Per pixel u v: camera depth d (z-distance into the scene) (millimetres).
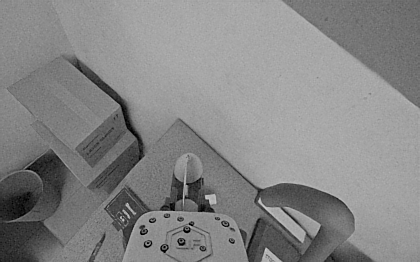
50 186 1087
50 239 1101
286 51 316
